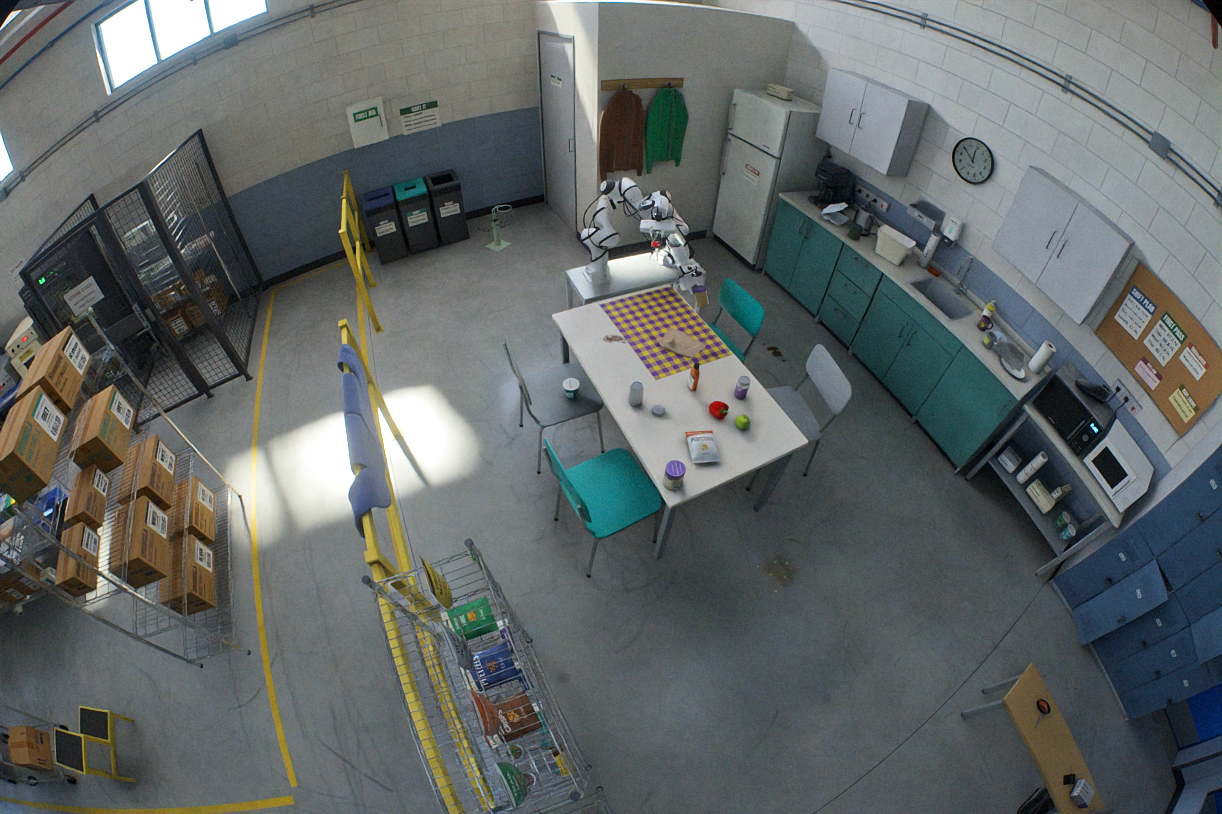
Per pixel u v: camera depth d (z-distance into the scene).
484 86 3.874
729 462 2.126
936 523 2.719
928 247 2.916
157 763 1.459
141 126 2.236
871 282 3.154
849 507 2.810
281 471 2.866
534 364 3.523
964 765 1.720
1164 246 1.249
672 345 2.557
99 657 1.751
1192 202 0.938
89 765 1.210
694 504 2.825
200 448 2.949
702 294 2.826
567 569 2.556
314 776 1.703
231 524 2.575
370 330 3.779
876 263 3.020
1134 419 1.780
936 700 1.999
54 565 1.926
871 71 2.707
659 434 2.216
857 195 3.494
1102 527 1.837
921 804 1.628
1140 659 1.499
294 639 2.169
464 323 3.818
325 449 2.997
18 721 1.046
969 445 2.750
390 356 3.573
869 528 2.713
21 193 1.571
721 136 3.857
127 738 1.478
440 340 3.687
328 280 4.307
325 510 2.704
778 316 3.973
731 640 2.312
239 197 3.419
